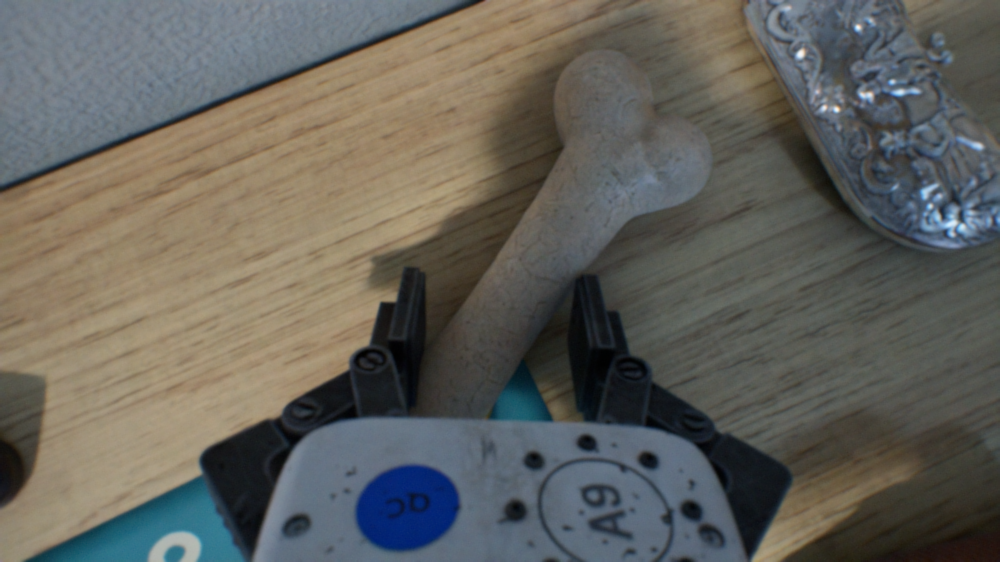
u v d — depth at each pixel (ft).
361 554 0.368
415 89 0.799
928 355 0.757
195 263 0.760
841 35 0.723
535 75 0.805
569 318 0.757
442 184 0.781
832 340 0.758
